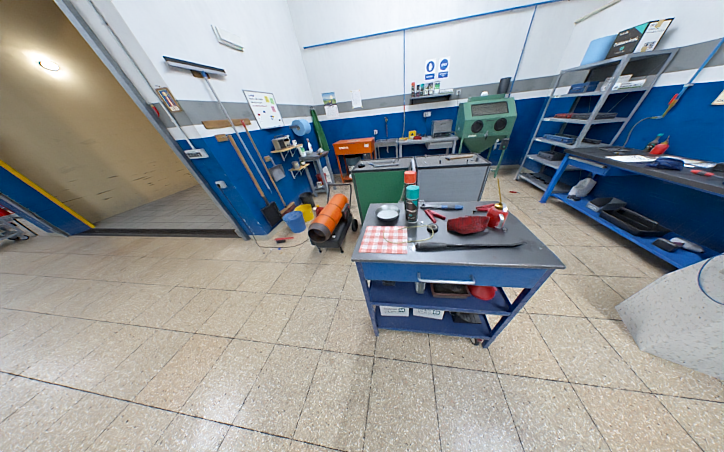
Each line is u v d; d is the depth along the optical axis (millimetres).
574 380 951
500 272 638
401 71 3123
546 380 961
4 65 2697
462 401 924
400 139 3585
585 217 2147
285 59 2736
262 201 2283
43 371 1242
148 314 1560
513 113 2843
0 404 1102
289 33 2834
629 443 768
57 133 3109
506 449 785
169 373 1159
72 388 1139
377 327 1122
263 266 1948
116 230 3093
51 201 2896
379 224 887
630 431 794
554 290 1393
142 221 3317
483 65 2938
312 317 1393
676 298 931
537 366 1014
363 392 990
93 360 1273
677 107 1601
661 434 780
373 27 2831
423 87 3098
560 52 2736
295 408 961
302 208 2786
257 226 2264
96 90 3505
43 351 1365
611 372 963
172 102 1434
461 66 2981
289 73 2832
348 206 2191
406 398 953
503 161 3831
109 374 1187
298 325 1349
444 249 689
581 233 1915
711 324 797
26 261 2503
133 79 1370
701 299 840
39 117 2955
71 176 3239
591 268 1531
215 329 1385
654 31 1622
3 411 1071
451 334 1041
